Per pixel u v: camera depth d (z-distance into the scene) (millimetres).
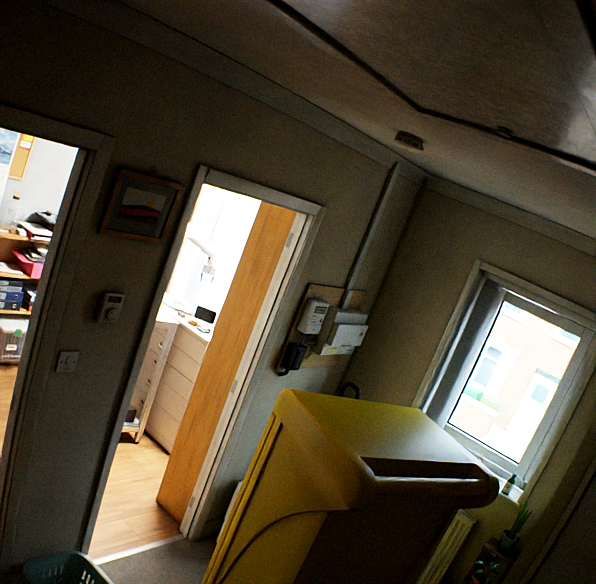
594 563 2372
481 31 804
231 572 2599
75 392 2179
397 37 1015
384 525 2353
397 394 3614
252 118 2303
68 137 1721
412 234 3619
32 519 2239
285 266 2952
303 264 2961
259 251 3134
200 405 3324
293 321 3127
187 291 4867
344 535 2260
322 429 2234
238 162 2350
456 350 3484
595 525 2393
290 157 2576
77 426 2254
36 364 1977
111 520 3134
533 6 635
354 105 2033
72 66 1632
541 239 3153
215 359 3274
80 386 2188
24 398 2012
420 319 3557
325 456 2165
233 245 4598
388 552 2447
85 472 2388
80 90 1691
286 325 3100
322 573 2298
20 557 2257
